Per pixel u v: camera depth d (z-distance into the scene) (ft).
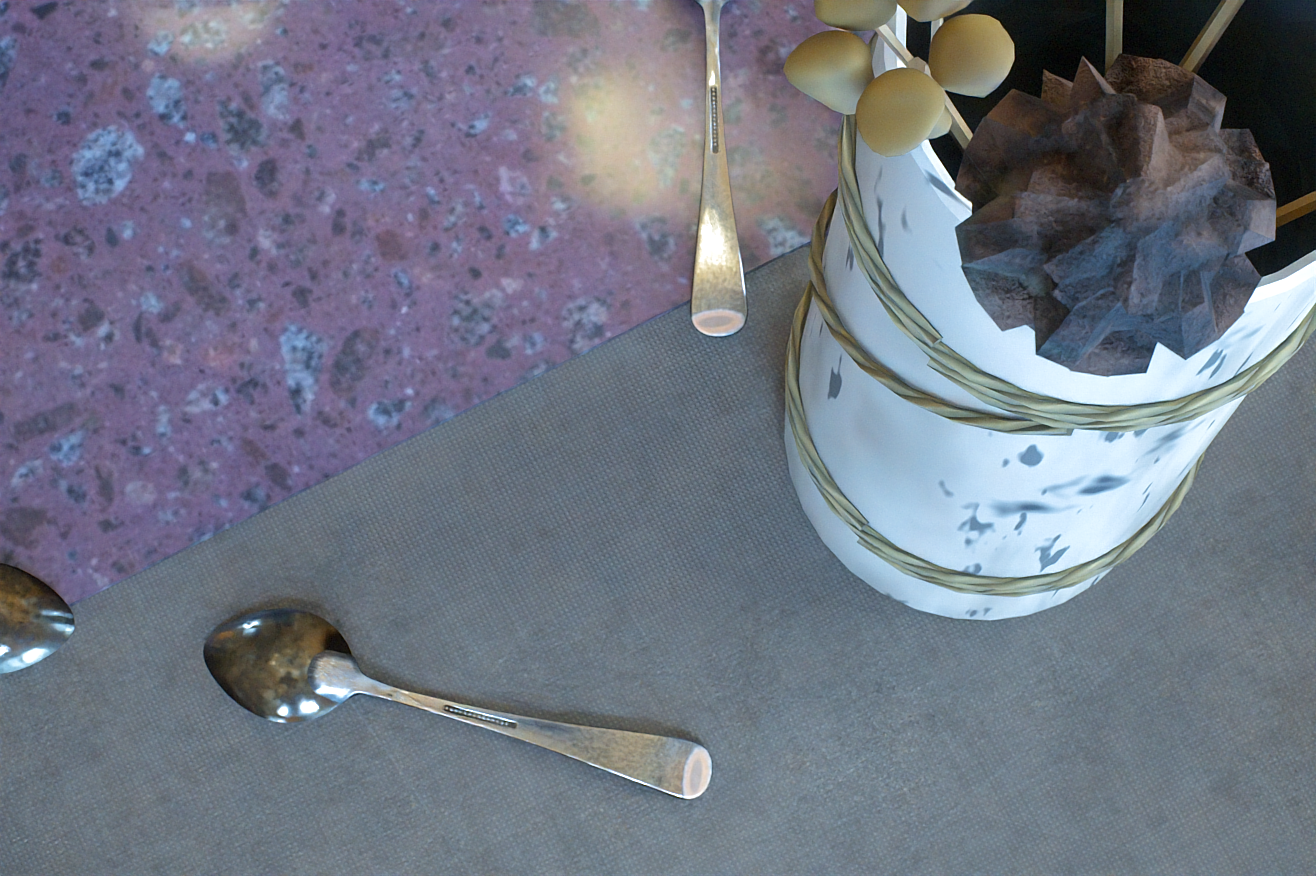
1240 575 2.737
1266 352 2.052
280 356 2.751
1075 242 1.402
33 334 2.749
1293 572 2.740
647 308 2.774
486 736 2.677
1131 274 1.399
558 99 2.824
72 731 2.666
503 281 2.776
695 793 2.662
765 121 2.825
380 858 2.646
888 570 2.635
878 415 2.311
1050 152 1.422
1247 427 2.774
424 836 2.652
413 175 2.800
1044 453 2.183
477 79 2.827
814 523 2.716
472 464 2.741
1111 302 1.424
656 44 2.842
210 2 2.839
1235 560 2.741
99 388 2.737
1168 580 2.734
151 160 2.796
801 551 2.730
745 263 2.788
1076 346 1.460
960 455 2.254
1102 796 2.681
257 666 2.657
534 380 2.763
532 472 2.741
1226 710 2.705
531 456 2.745
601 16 2.847
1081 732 2.695
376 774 2.665
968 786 2.679
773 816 2.667
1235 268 1.493
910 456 2.326
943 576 2.547
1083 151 1.413
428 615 2.704
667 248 2.789
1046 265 1.416
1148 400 2.053
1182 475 2.420
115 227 2.778
